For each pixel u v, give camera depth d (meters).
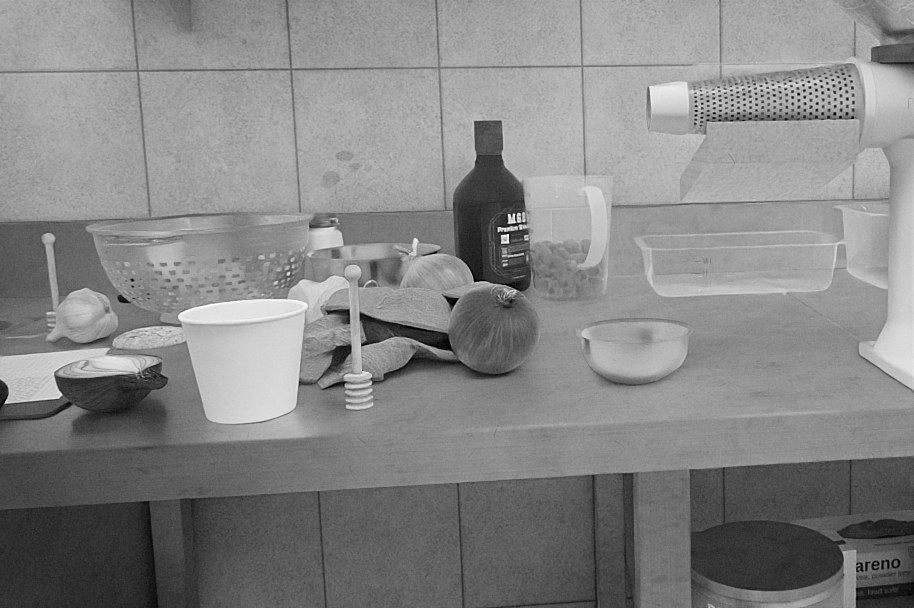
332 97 1.298
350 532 1.376
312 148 1.303
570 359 0.865
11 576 0.948
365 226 1.307
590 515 1.415
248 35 1.275
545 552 1.414
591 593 1.431
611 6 1.326
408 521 1.384
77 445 0.646
